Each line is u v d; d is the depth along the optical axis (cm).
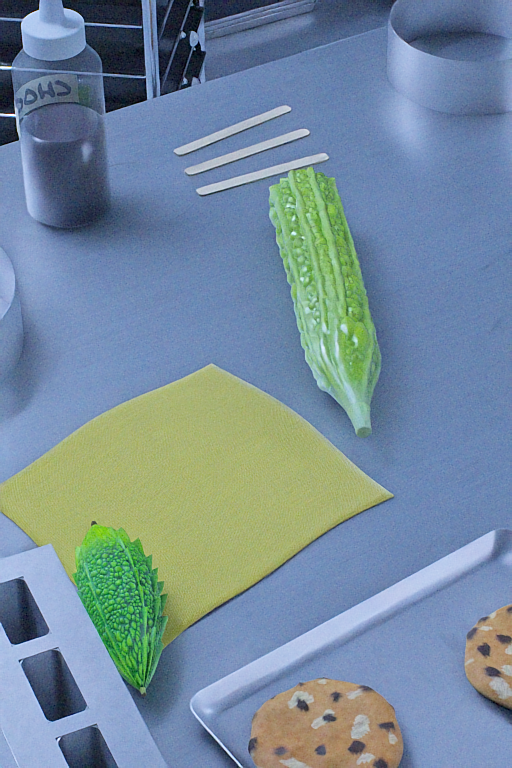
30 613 100.7
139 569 107.1
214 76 308.9
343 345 122.5
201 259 137.3
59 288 134.8
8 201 143.5
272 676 105.9
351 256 130.7
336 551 114.0
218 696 104.4
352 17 323.6
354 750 100.1
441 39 161.8
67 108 139.3
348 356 122.0
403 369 127.3
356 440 121.8
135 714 92.5
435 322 131.2
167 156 148.0
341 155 147.9
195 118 152.4
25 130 137.2
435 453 120.7
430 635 108.4
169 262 137.1
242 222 140.9
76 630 96.9
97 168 138.0
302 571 112.7
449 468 119.6
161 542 114.6
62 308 133.0
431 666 106.6
